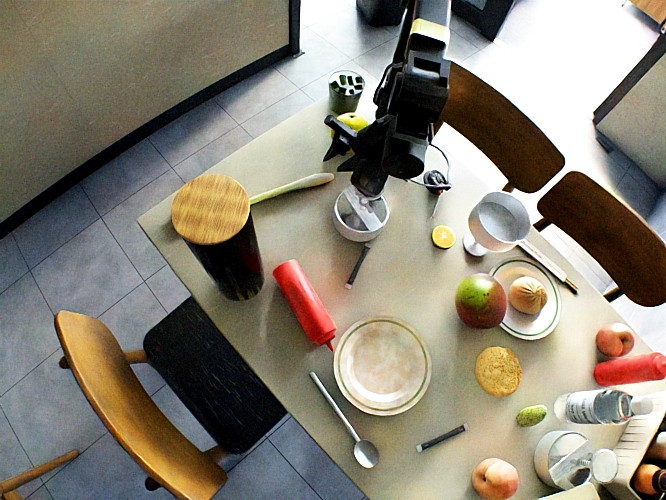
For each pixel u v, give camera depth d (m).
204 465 0.676
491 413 0.681
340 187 0.851
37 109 1.214
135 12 1.225
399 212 0.838
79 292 1.430
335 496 1.225
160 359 0.940
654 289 0.860
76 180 1.607
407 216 0.835
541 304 0.726
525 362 0.725
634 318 1.207
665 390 0.716
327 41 2.116
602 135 2.035
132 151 1.714
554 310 0.759
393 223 0.826
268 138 0.890
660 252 0.812
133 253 1.516
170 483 0.542
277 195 0.822
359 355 0.705
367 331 0.716
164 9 1.301
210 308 0.721
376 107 0.956
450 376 0.705
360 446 0.640
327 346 0.711
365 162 0.562
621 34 2.571
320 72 2.003
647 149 1.861
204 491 0.582
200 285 0.737
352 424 0.659
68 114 1.333
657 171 1.883
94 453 1.202
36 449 1.177
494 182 1.805
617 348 0.683
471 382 0.703
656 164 1.865
